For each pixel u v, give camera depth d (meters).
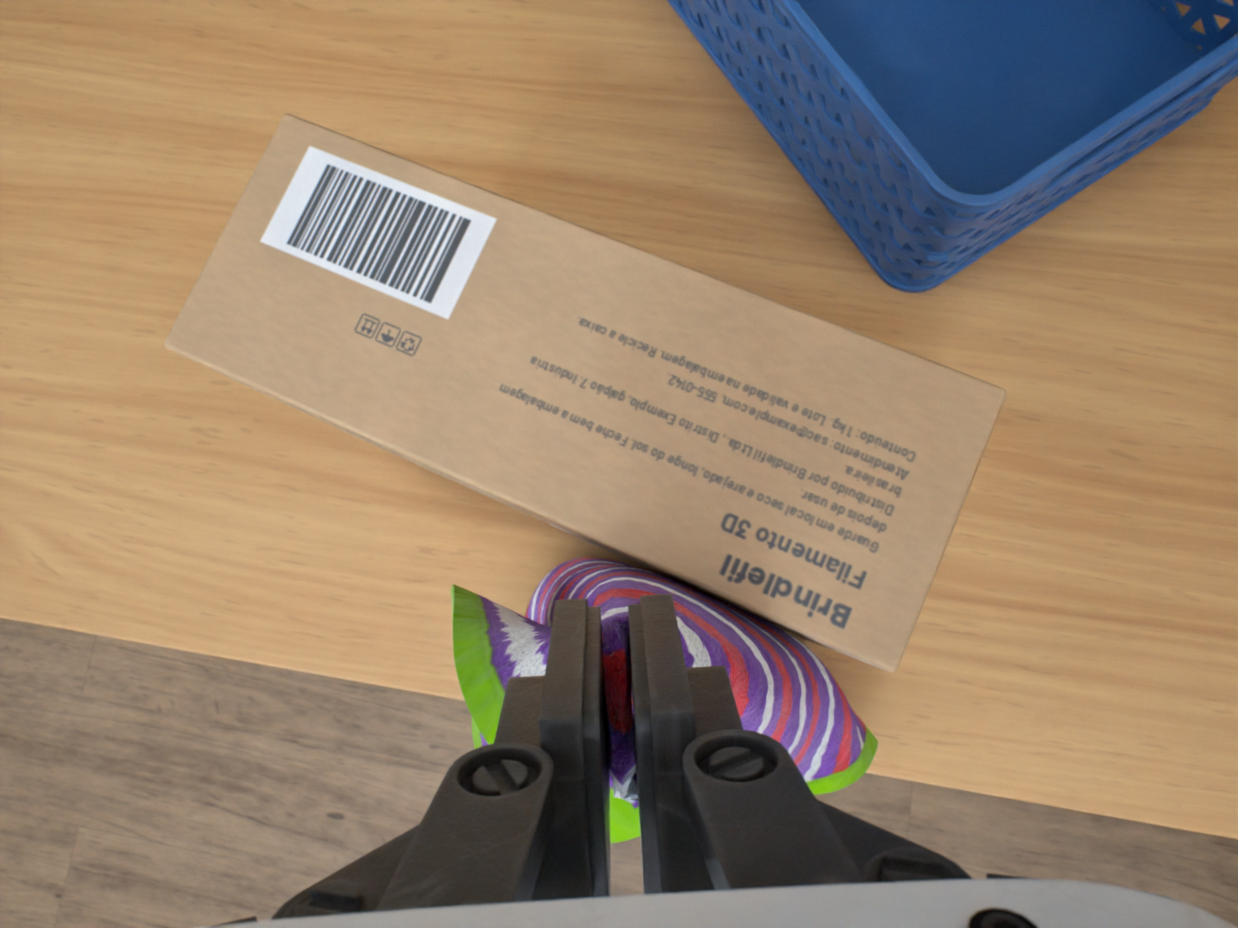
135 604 0.448
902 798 1.211
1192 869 1.160
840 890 0.070
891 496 0.215
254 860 1.285
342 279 0.240
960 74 0.446
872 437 0.218
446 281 0.236
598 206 0.460
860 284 0.438
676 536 0.218
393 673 0.429
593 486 0.223
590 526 0.221
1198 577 0.399
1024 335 0.426
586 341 0.230
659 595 0.141
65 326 0.480
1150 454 0.410
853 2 0.458
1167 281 0.423
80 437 0.467
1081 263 0.429
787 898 0.069
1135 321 0.422
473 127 0.475
